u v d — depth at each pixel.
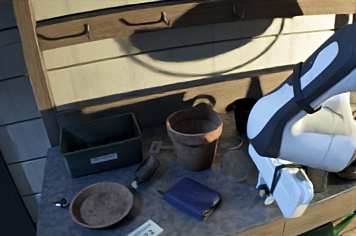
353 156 0.414
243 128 0.908
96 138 0.900
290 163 0.591
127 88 0.990
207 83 0.991
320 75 0.318
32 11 0.752
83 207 0.678
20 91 0.889
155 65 0.982
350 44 0.281
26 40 0.761
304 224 0.706
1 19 0.777
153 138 0.932
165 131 0.962
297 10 0.964
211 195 0.666
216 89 0.998
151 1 0.885
